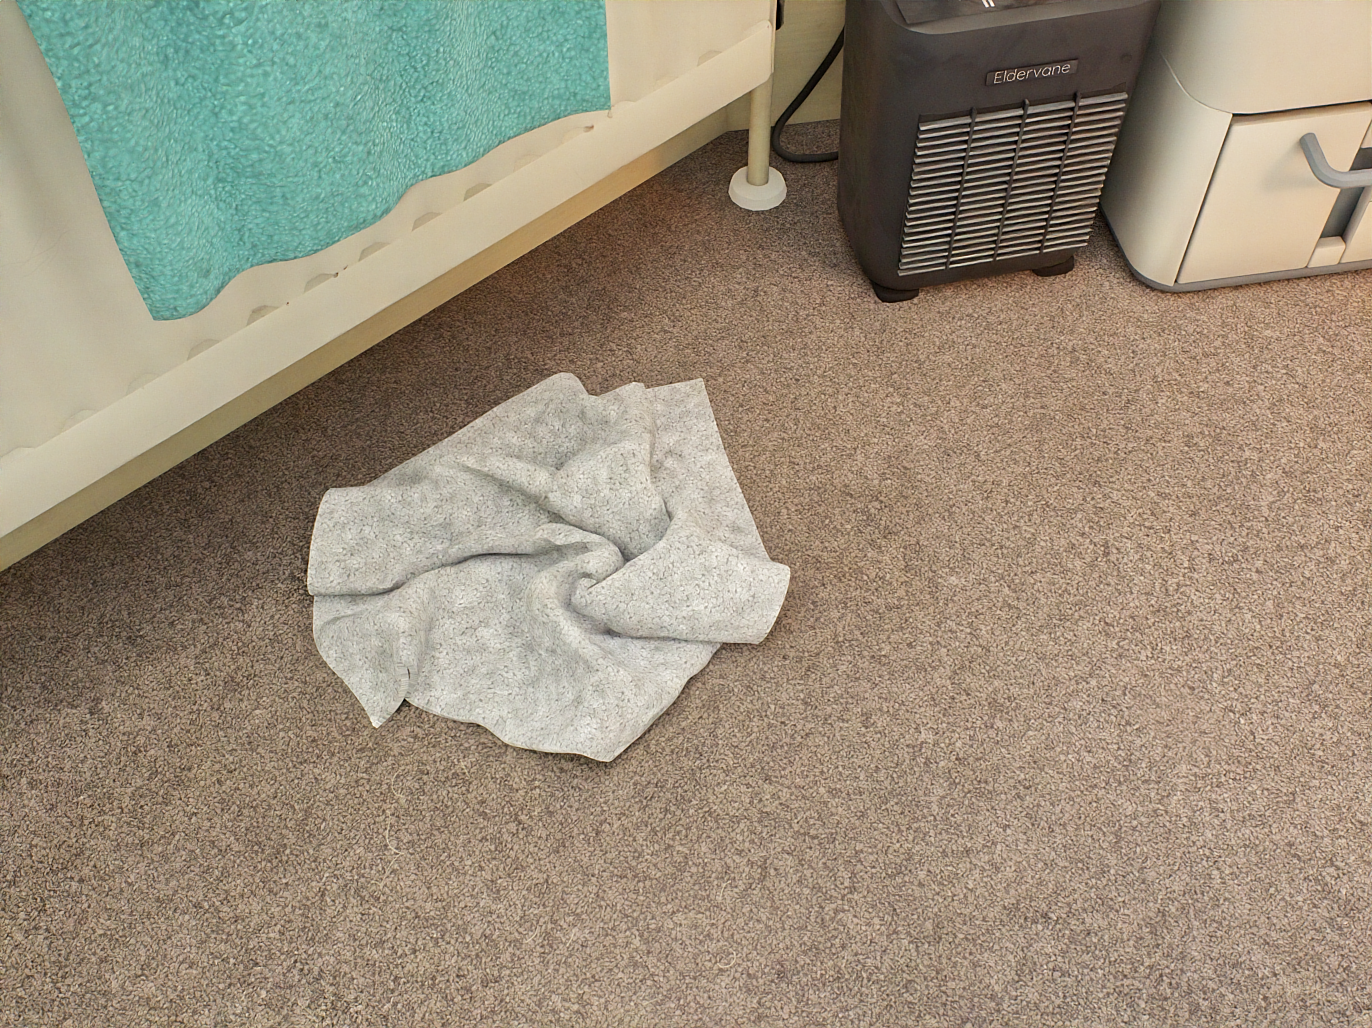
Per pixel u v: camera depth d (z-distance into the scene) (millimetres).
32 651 849
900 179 915
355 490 865
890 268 979
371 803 791
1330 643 845
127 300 677
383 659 817
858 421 945
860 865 769
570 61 685
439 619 844
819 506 906
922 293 1012
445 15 616
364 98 612
